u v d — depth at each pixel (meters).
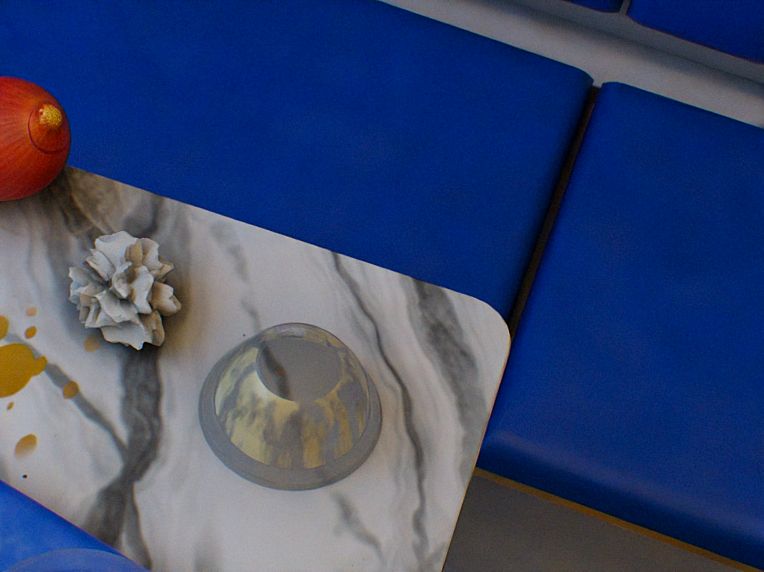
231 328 0.909
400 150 1.372
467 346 0.925
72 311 0.900
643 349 1.282
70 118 1.340
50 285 0.909
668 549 1.288
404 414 0.891
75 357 0.883
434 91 1.421
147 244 0.903
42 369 0.874
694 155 1.421
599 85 1.508
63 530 0.798
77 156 1.316
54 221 0.937
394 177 1.353
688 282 1.329
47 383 0.870
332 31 1.448
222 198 1.312
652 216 1.369
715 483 1.218
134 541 0.821
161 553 0.819
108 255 0.889
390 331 0.923
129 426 0.861
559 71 1.464
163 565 0.816
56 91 1.356
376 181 1.347
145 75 1.381
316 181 1.338
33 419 0.856
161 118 1.355
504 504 1.316
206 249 0.940
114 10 1.422
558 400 1.244
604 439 1.228
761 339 1.303
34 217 0.936
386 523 0.848
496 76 1.446
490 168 1.377
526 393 1.244
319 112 1.385
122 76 1.377
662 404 1.253
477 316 0.939
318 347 0.909
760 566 1.221
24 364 0.875
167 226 0.946
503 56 1.464
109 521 0.826
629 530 1.286
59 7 1.414
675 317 1.305
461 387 0.907
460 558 1.403
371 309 0.931
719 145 1.433
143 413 0.867
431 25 1.475
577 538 1.319
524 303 1.368
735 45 1.445
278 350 0.904
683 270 1.337
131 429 0.860
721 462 1.229
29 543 0.801
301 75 1.408
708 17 1.431
